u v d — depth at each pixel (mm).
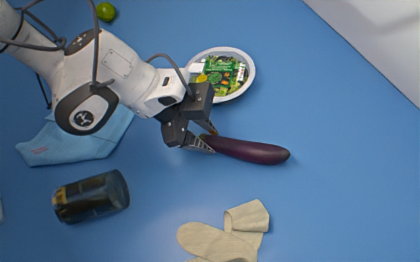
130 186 776
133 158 811
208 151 793
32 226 707
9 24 478
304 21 1078
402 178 828
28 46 458
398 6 799
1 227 697
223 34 1033
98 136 821
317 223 762
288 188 799
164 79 648
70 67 547
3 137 813
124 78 594
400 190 812
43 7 1071
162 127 707
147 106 642
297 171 822
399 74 926
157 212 750
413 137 888
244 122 881
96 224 725
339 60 1004
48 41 589
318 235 749
